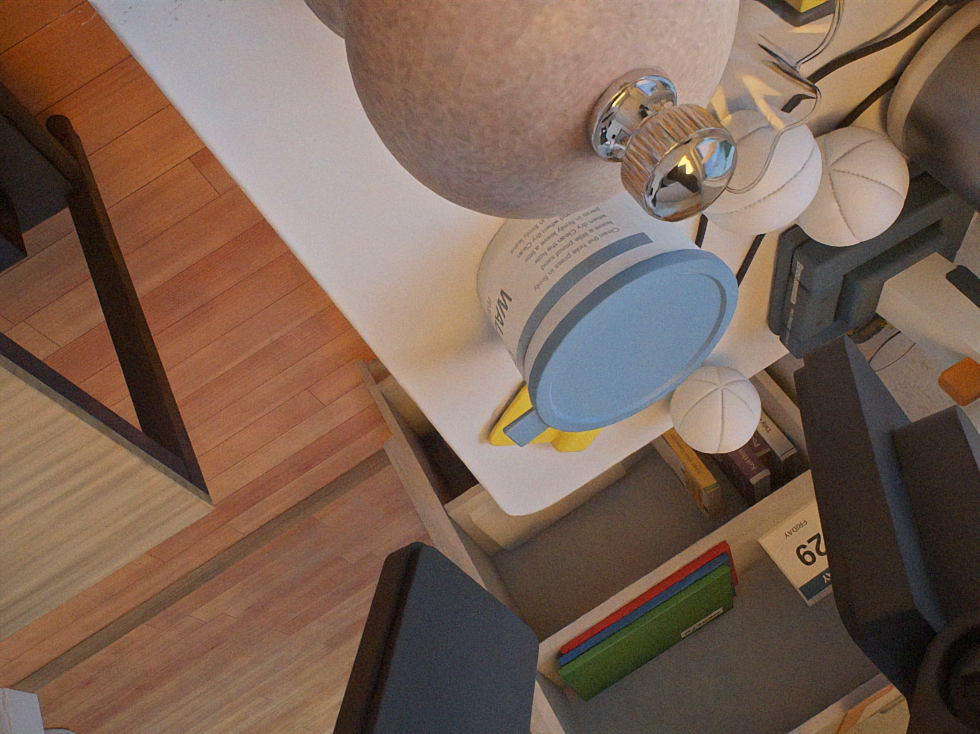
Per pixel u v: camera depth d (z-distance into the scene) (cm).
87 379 140.5
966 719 6.8
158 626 206.6
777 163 41.8
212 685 243.5
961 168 47.9
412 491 187.1
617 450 70.2
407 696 12.0
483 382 53.5
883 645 7.6
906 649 7.6
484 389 54.2
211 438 165.8
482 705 13.0
